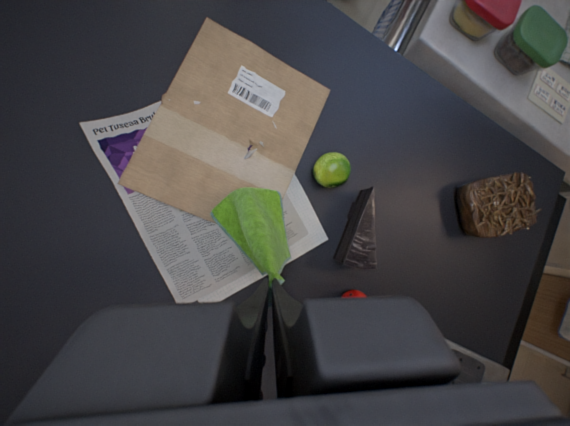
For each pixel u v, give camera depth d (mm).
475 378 345
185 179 285
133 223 278
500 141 408
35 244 256
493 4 361
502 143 409
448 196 380
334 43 345
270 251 158
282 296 95
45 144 262
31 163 258
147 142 280
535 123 442
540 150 481
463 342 376
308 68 334
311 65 335
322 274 328
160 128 282
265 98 313
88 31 275
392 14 671
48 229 259
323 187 333
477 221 348
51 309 257
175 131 287
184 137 288
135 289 276
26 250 254
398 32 495
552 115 448
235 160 301
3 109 254
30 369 251
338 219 336
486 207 352
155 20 291
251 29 318
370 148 352
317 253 327
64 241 262
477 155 396
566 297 964
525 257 411
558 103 451
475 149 396
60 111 266
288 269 317
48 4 267
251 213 212
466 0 359
